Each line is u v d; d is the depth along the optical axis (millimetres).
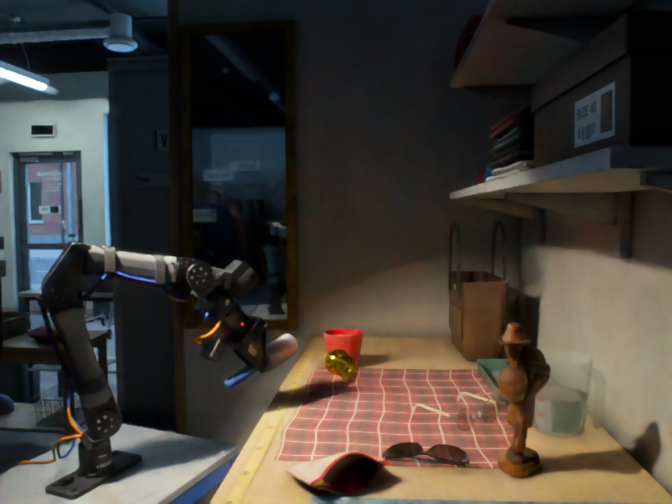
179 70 1965
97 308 6919
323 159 1943
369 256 1950
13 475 1078
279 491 867
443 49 1886
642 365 977
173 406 3366
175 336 2023
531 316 1749
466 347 1617
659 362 914
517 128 842
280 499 842
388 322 1959
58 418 3098
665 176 478
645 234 968
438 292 1938
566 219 1406
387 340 1896
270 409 1235
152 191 3295
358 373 1507
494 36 1149
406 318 1953
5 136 7166
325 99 1929
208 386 2027
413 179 1921
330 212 1952
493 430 1103
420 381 1432
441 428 1117
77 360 1037
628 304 1038
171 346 3343
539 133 770
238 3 1934
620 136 510
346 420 1166
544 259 1606
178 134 1977
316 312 1978
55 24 5210
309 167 1948
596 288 1201
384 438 1071
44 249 7335
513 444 920
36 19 6280
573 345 1349
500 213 1904
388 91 1910
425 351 1743
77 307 1029
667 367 886
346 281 1962
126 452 1172
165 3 5903
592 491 852
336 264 1961
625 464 941
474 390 1354
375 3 1895
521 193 1051
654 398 929
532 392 909
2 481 1052
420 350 1756
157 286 1093
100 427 1054
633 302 1016
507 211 1620
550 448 1015
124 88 3271
